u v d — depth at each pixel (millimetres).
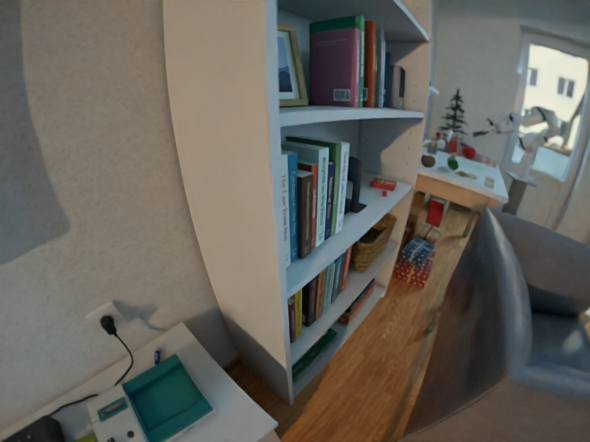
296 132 670
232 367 903
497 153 1732
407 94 731
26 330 272
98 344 429
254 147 274
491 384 218
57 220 304
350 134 901
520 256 534
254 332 583
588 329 714
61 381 346
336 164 471
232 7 190
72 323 366
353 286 828
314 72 470
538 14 773
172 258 547
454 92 1772
